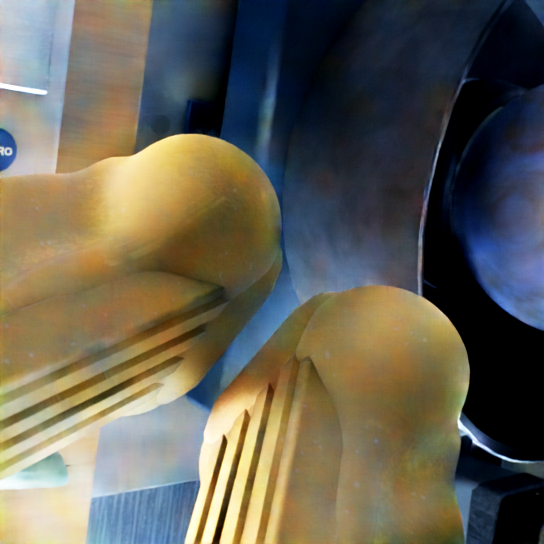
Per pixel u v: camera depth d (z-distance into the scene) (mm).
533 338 906
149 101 703
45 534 585
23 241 77
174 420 785
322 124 677
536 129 650
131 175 85
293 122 710
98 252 78
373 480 78
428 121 586
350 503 74
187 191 82
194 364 94
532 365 877
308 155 685
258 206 84
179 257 82
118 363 78
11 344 67
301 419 78
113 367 80
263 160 701
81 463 591
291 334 88
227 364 725
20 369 66
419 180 584
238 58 719
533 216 637
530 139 649
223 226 82
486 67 828
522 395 837
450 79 583
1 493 558
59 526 590
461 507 2118
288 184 706
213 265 83
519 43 852
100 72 541
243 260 84
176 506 1825
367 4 718
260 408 88
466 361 86
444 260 745
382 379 81
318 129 679
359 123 642
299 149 695
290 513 70
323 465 76
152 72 699
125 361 81
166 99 712
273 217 86
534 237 639
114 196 85
